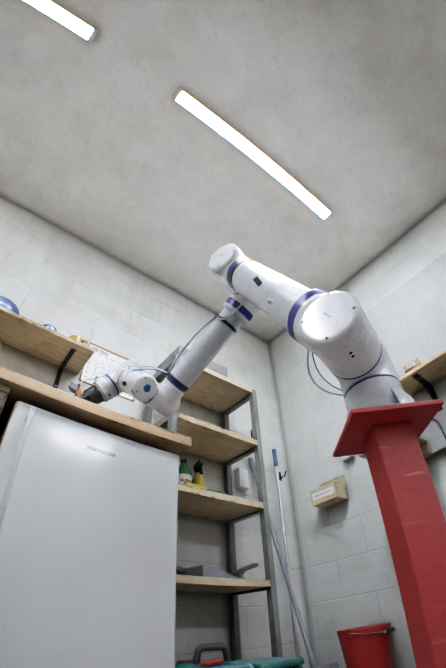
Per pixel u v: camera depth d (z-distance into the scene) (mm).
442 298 1886
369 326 828
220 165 2012
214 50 1548
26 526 731
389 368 902
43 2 1270
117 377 1351
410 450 761
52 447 889
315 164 2021
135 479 999
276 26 1469
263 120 1826
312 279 2668
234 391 2071
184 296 2734
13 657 548
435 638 497
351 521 1819
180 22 1440
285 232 2366
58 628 639
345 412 2193
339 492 1874
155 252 2435
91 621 691
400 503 680
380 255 2503
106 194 2097
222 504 1548
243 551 1748
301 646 1580
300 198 2139
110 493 923
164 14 1407
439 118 1790
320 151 1962
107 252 2408
